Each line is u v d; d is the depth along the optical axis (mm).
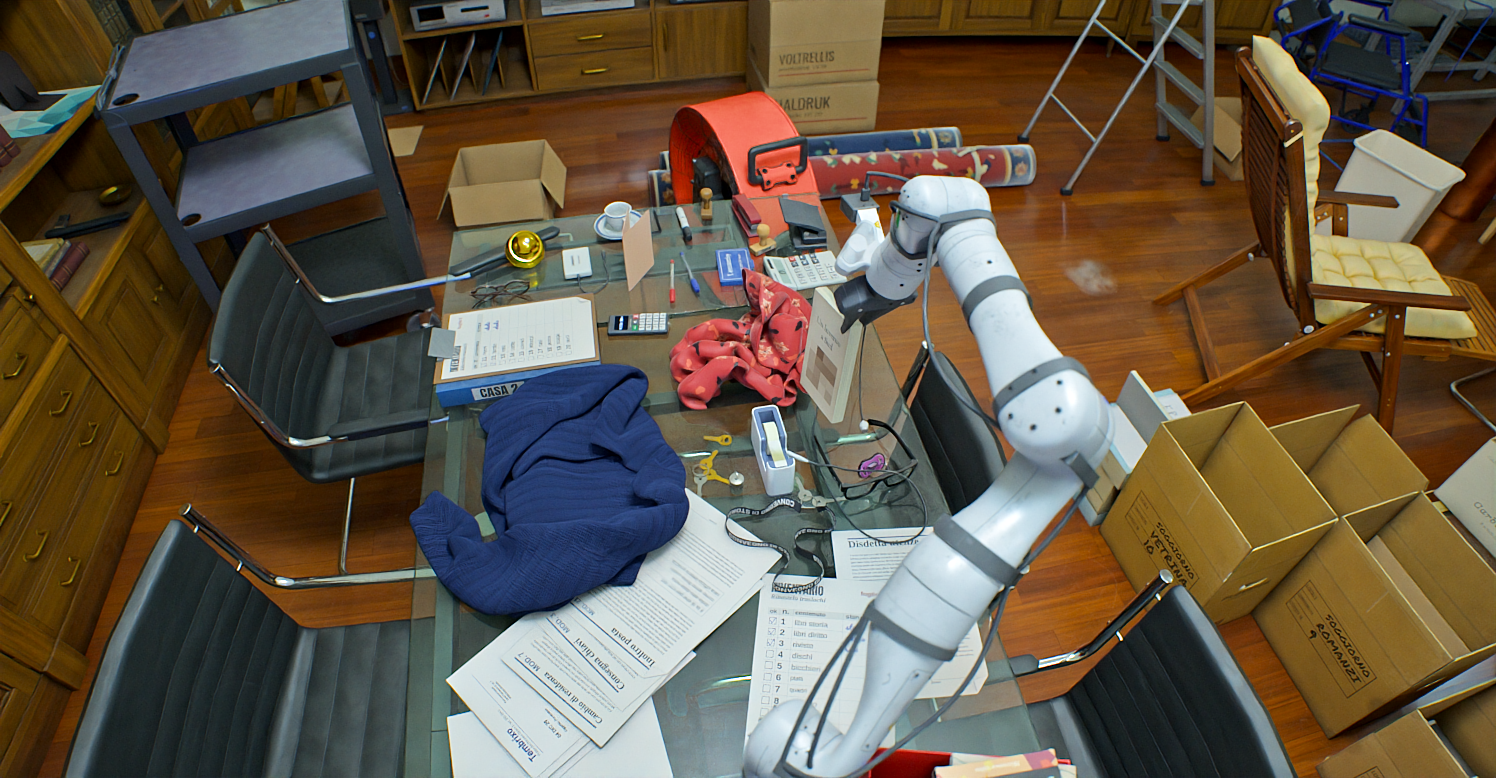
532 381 1453
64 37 2056
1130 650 1258
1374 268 2357
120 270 2202
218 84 1807
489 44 3924
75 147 2292
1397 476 1939
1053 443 683
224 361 1470
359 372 1975
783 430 1372
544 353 1535
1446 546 1674
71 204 2345
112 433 2090
